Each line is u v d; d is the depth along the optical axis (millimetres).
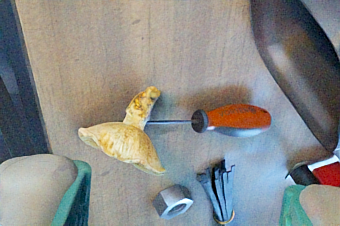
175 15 444
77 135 504
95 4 401
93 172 559
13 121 1080
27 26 389
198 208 728
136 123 491
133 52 455
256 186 756
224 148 639
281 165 740
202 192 698
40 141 536
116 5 410
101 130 478
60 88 449
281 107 626
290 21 502
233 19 478
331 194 100
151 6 426
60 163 102
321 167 778
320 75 504
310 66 507
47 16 390
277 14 489
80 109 479
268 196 799
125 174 588
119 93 486
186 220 739
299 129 685
